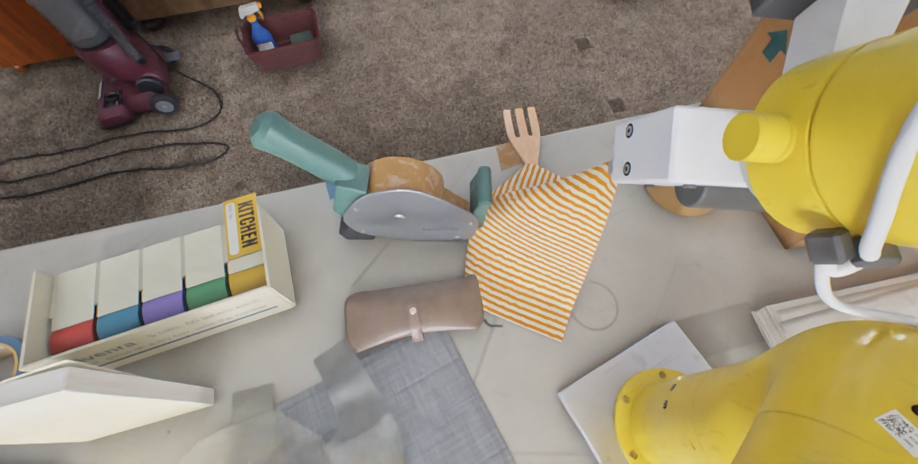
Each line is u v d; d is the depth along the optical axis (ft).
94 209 4.895
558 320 1.746
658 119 0.647
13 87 5.875
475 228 1.791
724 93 2.051
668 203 1.943
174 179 5.082
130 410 1.354
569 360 1.676
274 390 1.648
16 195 5.022
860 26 0.523
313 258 1.910
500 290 1.810
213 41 6.223
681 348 1.648
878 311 0.727
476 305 1.708
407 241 1.940
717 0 6.398
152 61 5.286
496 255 1.841
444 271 1.866
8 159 5.234
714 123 0.609
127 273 1.677
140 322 1.597
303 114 5.518
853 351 0.721
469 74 5.793
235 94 5.713
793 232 1.810
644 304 1.776
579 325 1.740
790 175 0.499
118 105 5.307
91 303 1.621
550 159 2.139
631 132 0.729
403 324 1.654
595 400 1.567
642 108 5.434
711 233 1.923
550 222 1.535
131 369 1.698
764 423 0.747
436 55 5.977
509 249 1.808
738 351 1.677
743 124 0.505
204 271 1.673
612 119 5.360
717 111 0.608
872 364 0.688
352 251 1.922
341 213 1.701
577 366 1.665
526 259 1.777
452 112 5.493
